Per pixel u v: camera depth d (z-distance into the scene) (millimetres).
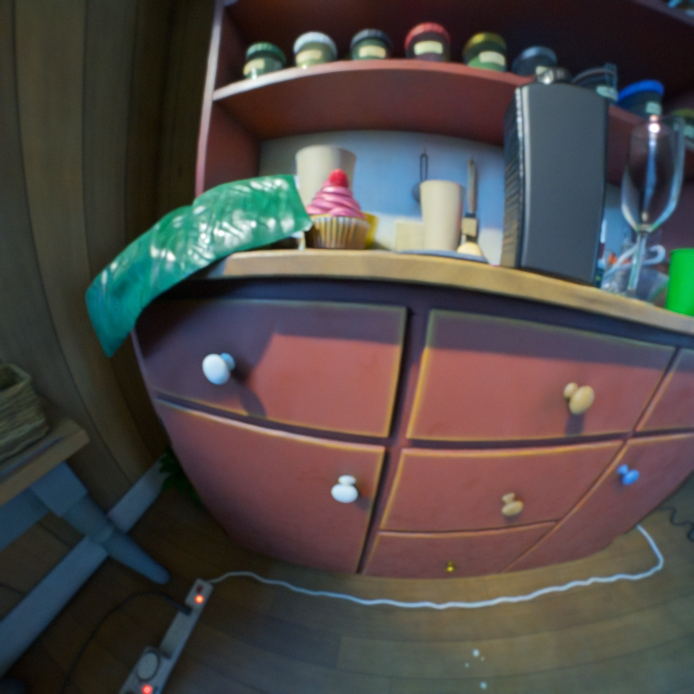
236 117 340
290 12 211
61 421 236
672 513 372
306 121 393
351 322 197
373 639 317
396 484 261
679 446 170
